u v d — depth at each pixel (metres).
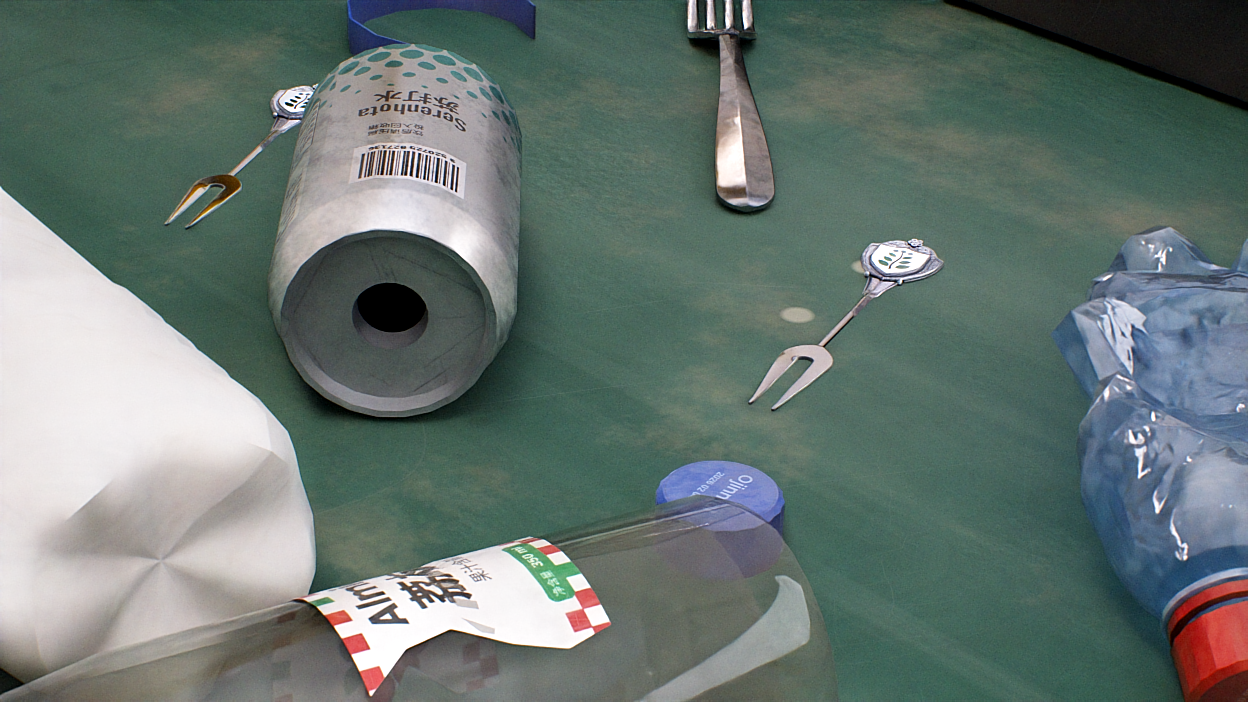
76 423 0.522
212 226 0.770
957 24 0.935
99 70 0.873
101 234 0.763
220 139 0.826
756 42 0.914
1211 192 0.813
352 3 0.905
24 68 0.873
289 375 0.691
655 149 0.829
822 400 0.688
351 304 0.657
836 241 0.774
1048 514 0.641
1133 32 0.893
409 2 0.930
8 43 0.892
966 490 0.650
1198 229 0.789
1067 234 0.783
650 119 0.851
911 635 0.593
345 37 0.906
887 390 0.694
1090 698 0.573
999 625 0.597
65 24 0.909
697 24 0.919
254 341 0.708
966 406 0.688
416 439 0.664
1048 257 0.769
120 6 0.926
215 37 0.902
